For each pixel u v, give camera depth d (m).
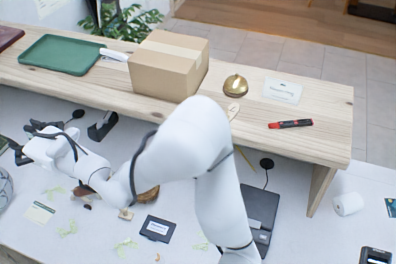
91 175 0.704
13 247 1.074
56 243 1.088
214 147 0.441
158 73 0.972
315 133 0.947
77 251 1.069
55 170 0.770
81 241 1.093
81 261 1.047
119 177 0.645
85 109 1.534
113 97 1.063
